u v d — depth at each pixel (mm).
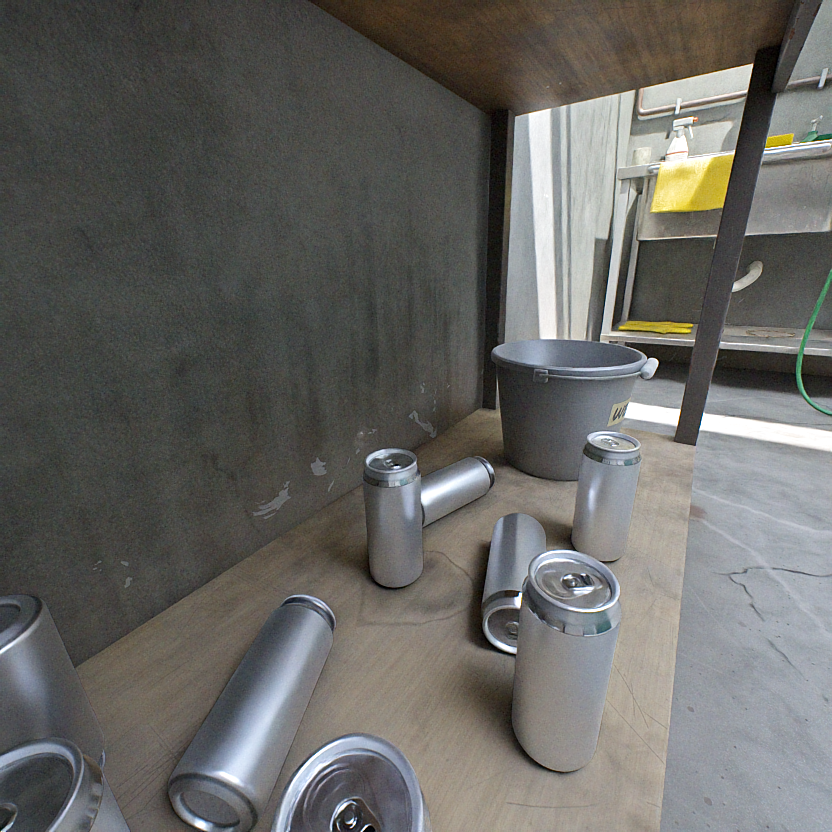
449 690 370
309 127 526
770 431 1327
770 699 523
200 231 438
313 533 593
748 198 686
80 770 178
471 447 859
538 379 637
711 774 449
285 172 509
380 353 725
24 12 306
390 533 454
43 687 265
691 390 815
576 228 1582
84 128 346
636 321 2135
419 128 706
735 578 722
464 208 874
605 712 349
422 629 433
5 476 343
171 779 265
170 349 433
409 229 732
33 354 344
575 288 1722
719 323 758
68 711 282
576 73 696
